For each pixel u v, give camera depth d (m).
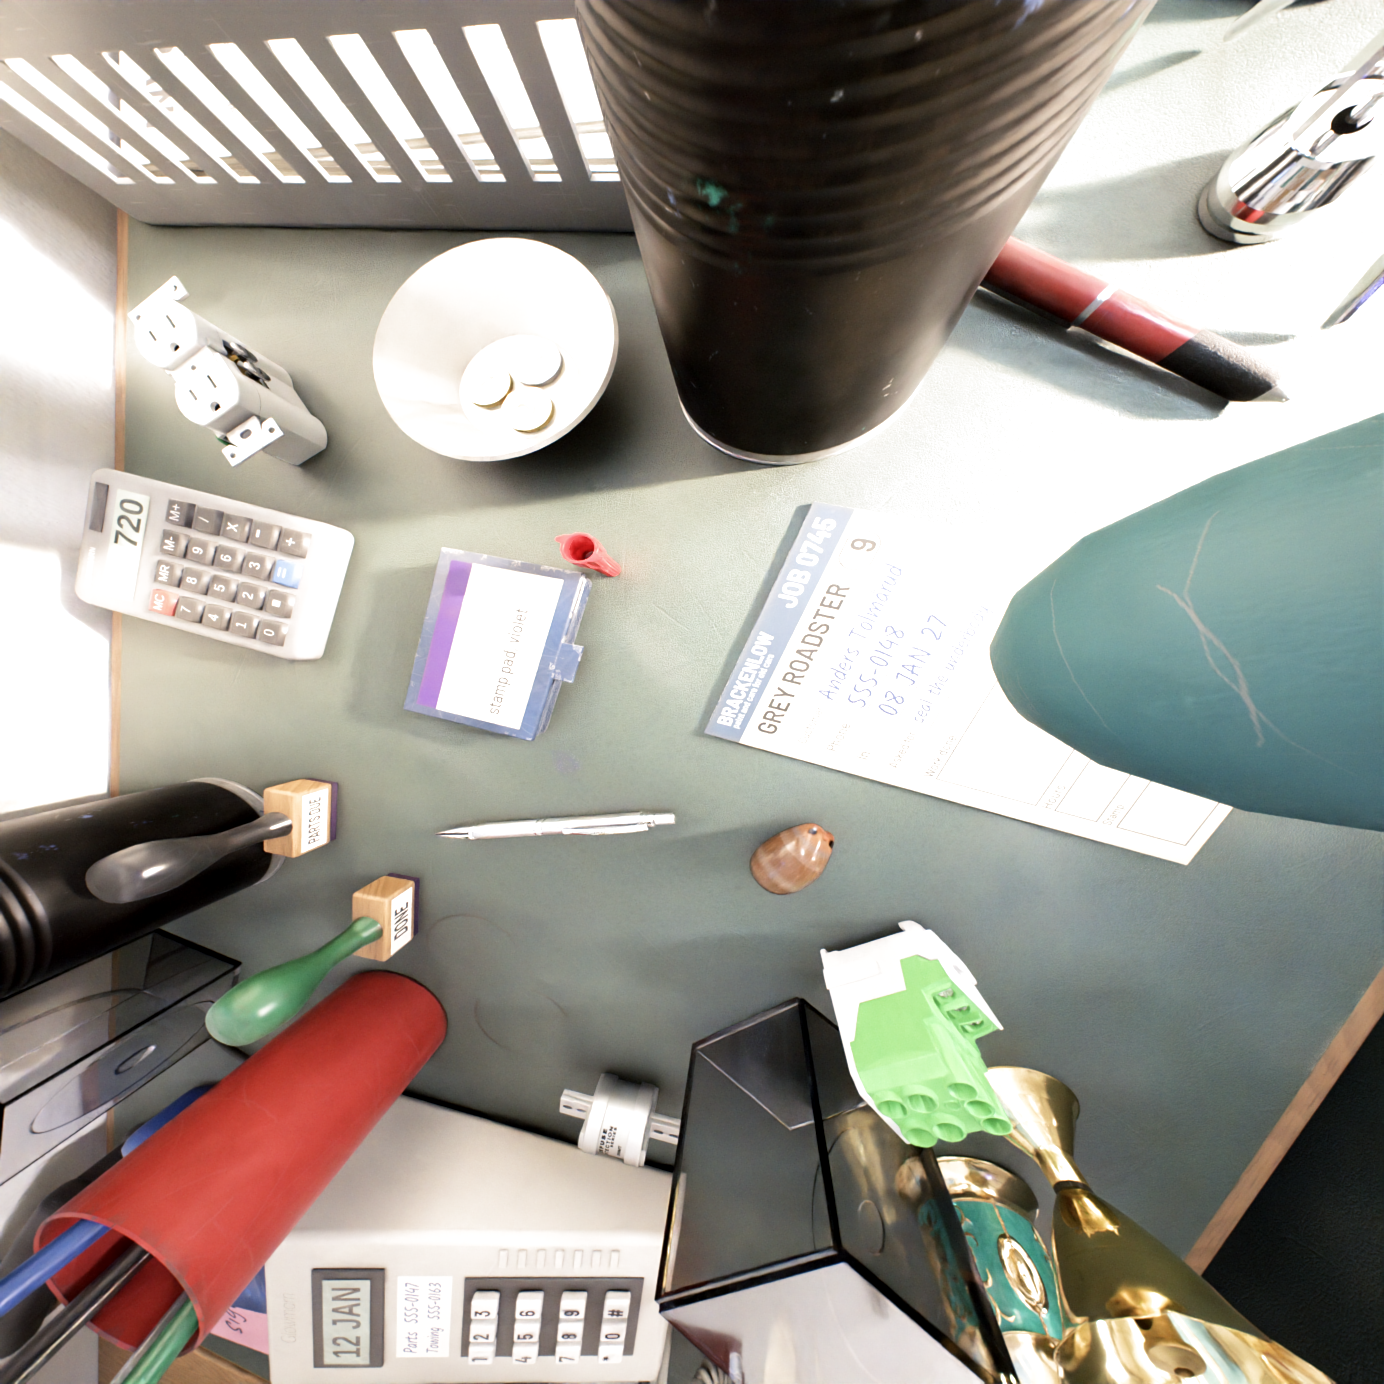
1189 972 0.144
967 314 0.130
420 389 0.151
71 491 0.195
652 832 0.173
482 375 0.153
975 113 0.053
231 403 0.146
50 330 0.178
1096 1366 0.108
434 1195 0.176
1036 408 0.130
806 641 0.150
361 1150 0.190
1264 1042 0.142
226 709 0.206
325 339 0.170
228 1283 0.119
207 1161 0.131
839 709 0.151
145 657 0.211
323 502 0.181
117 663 0.218
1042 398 0.129
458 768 0.186
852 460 0.141
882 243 0.068
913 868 0.156
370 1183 0.179
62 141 0.145
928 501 0.139
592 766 0.174
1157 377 0.124
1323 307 0.115
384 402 0.145
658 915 0.178
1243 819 0.135
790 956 0.170
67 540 0.198
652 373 0.149
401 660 0.184
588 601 0.165
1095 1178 0.159
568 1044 0.196
